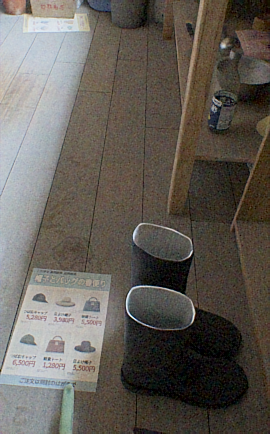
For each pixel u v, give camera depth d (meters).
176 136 1.429
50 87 1.628
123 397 0.781
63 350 0.841
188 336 0.623
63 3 2.096
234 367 0.790
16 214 1.115
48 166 1.271
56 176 1.239
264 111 1.209
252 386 0.810
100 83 1.675
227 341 0.830
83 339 0.861
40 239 1.055
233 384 0.765
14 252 1.020
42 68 1.742
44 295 0.934
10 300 0.920
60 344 0.850
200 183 1.253
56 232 1.076
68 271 0.986
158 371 0.683
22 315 0.894
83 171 1.263
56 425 0.739
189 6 1.837
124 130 1.438
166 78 1.739
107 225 1.104
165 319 0.672
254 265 0.963
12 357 0.824
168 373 0.690
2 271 0.976
